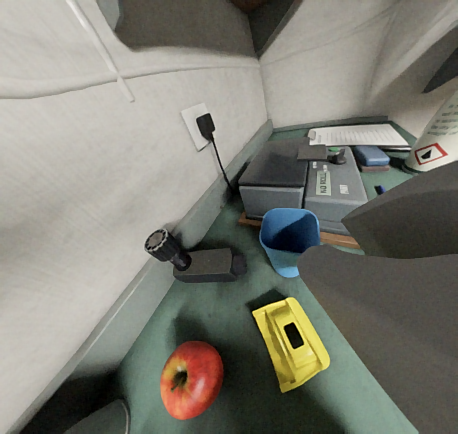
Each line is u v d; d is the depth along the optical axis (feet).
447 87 1.110
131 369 0.524
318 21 1.178
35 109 0.329
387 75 1.211
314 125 1.935
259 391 0.384
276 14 1.167
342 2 1.051
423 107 1.234
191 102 0.858
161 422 0.385
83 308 0.488
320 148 0.708
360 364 0.351
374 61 1.187
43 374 0.397
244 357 0.470
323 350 0.369
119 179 0.579
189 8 0.696
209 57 0.921
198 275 0.677
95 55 0.415
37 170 0.353
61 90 0.362
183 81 0.776
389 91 1.283
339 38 1.192
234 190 1.354
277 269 0.596
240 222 0.959
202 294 0.713
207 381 0.343
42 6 0.325
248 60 1.444
